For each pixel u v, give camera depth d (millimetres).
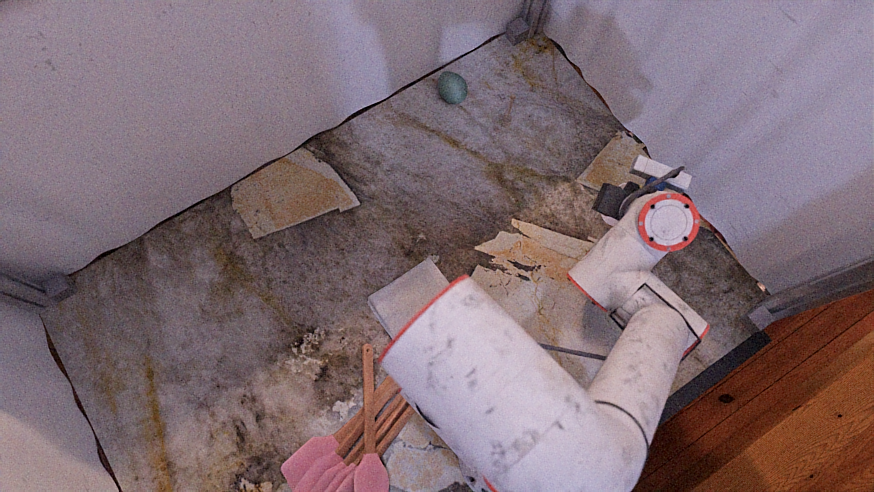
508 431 471
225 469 1047
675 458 1746
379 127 1262
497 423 473
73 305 1133
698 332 792
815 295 1001
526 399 475
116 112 873
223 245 1175
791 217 1007
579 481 468
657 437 1764
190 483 1040
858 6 723
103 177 979
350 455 1028
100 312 1130
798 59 831
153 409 1077
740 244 1159
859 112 796
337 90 1158
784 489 1510
